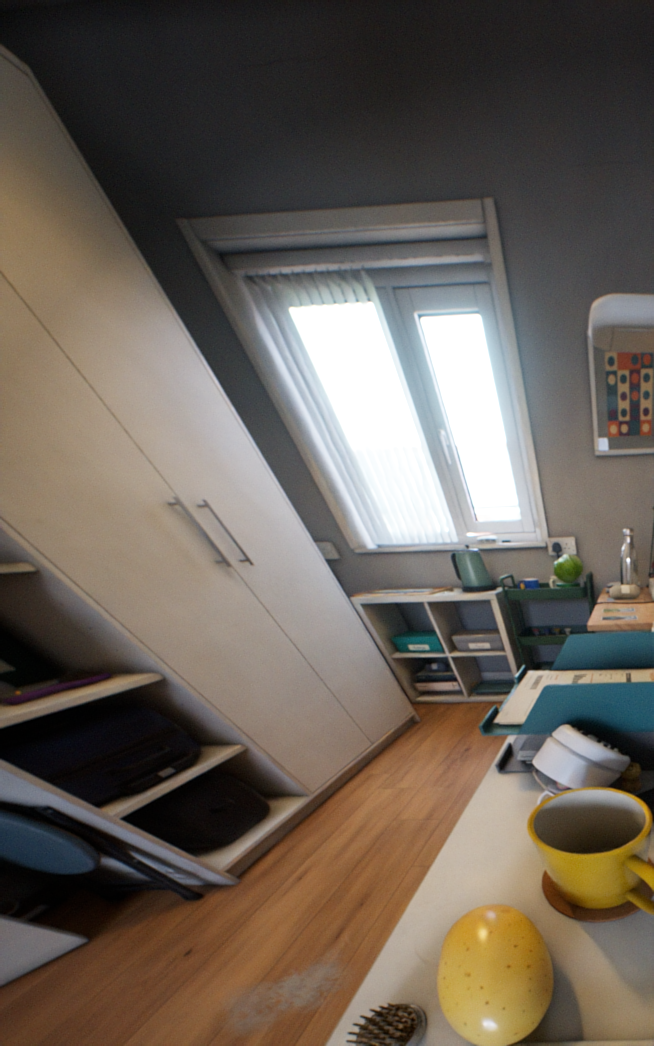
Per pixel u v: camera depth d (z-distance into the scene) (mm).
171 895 1098
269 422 1587
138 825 1025
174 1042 767
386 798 1490
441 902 282
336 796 1512
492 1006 175
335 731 1514
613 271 1280
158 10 974
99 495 847
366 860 1197
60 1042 773
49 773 810
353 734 1613
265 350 1460
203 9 972
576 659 549
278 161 1133
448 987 184
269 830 1230
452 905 279
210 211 1200
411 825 1341
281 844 1275
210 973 891
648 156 1120
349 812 1418
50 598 818
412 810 1417
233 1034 776
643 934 254
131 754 938
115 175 1154
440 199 1179
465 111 1071
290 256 1299
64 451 795
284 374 1540
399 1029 196
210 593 1069
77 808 810
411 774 1641
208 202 1188
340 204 1188
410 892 1081
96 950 952
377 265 1325
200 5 968
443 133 1096
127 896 1100
